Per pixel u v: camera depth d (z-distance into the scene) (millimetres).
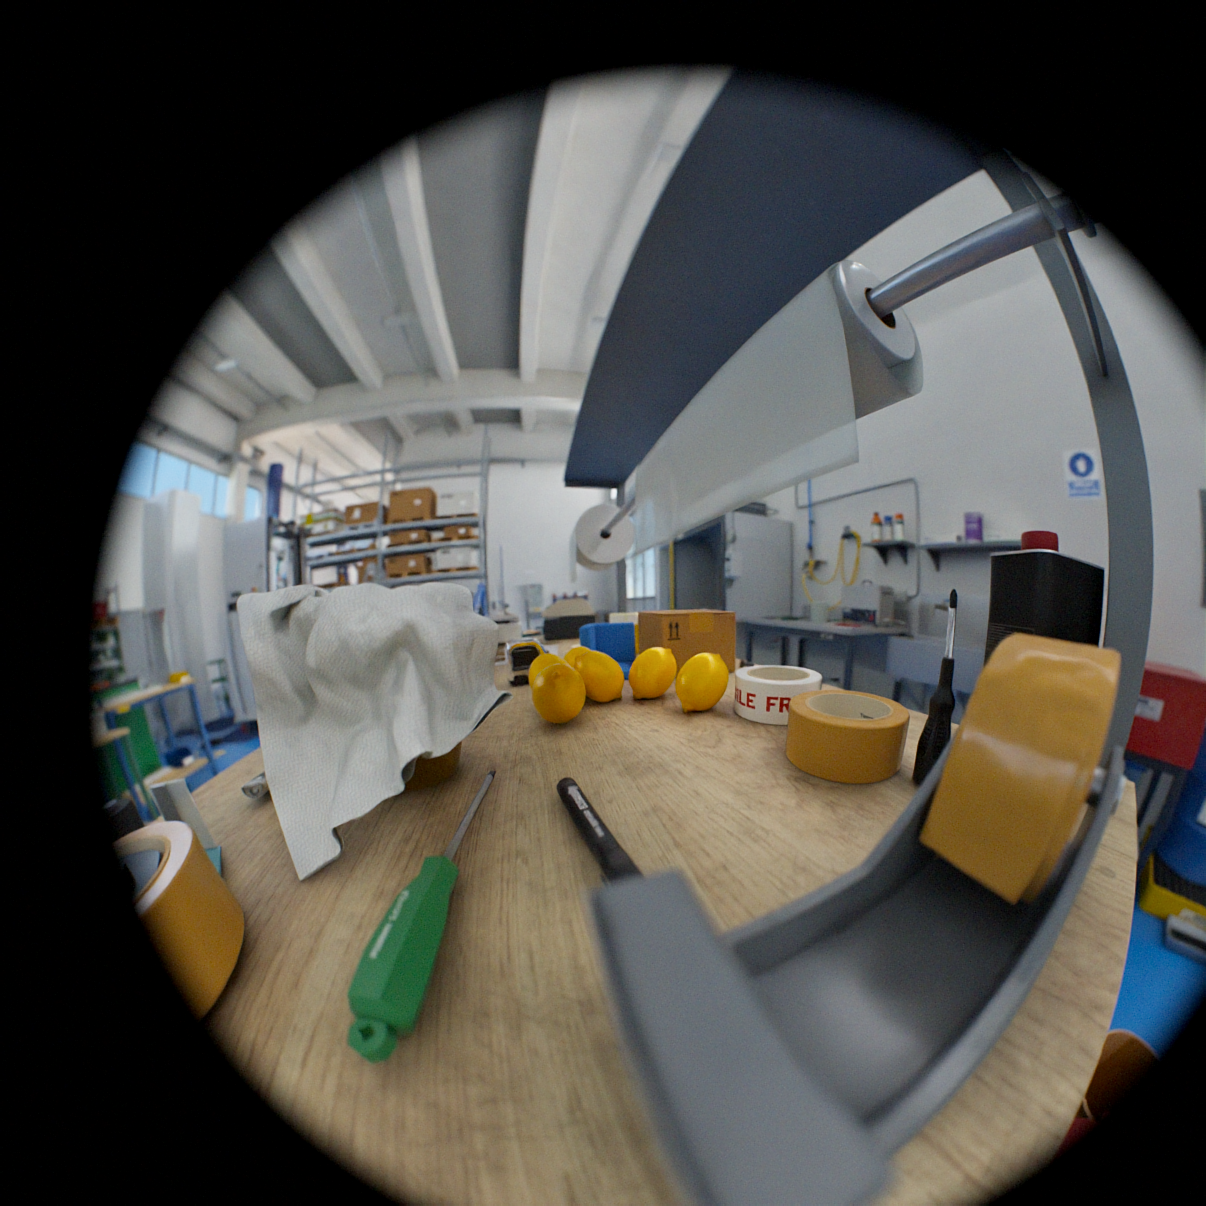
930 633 1987
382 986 56
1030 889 68
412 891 103
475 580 9634
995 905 97
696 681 407
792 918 90
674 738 349
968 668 1422
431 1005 71
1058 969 61
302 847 107
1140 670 127
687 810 223
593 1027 79
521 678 573
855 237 229
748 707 397
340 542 5955
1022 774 74
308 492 6694
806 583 3065
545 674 353
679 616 600
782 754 306
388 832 163
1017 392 1043
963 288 972
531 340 4892
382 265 1811
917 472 1837
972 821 88
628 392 744
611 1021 82
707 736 354
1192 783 421
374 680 160
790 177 147
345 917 92
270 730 121
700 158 129
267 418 3158
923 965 82
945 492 1692
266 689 113
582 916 132
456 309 3582
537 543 10295
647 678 463
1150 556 108
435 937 91
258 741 1790
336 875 114
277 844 113
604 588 11622
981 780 87
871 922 108
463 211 1546
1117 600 140
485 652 212
